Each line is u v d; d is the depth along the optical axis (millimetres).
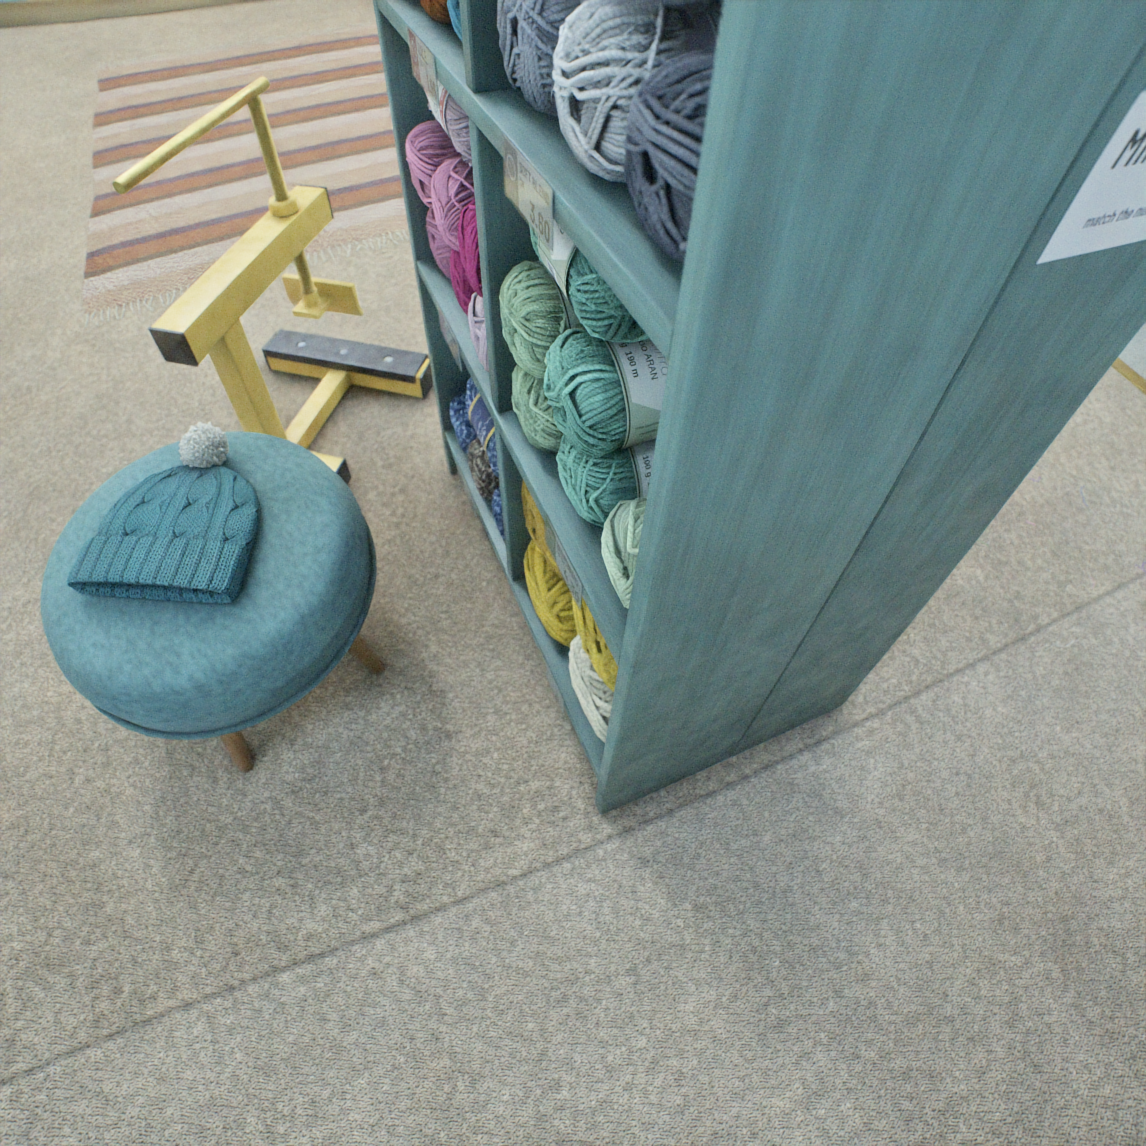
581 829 825
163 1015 691
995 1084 672
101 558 635
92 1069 660
